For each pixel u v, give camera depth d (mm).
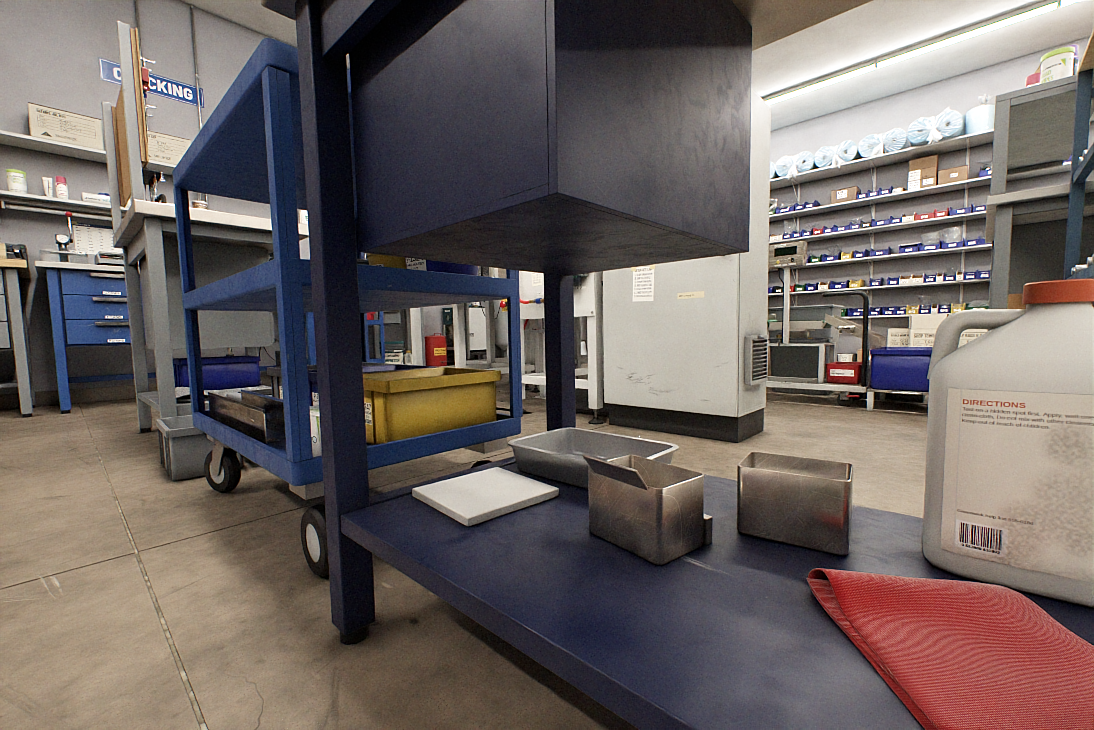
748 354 1713
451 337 5319
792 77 4844
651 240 580
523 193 401
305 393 737
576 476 696
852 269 5634
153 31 3470
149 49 3457
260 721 515
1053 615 372
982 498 414
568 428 899
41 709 538
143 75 1589
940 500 439
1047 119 1841
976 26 4049
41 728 511
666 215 503
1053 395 382
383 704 535
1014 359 398
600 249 636
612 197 429
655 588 423
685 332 1802
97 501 1237
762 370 1831
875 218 5442
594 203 410
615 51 424
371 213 589
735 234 642
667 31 489
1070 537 382
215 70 3754
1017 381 395
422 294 926
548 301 938
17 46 2991
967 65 4686
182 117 3613
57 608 742
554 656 351
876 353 2298
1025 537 398
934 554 446
